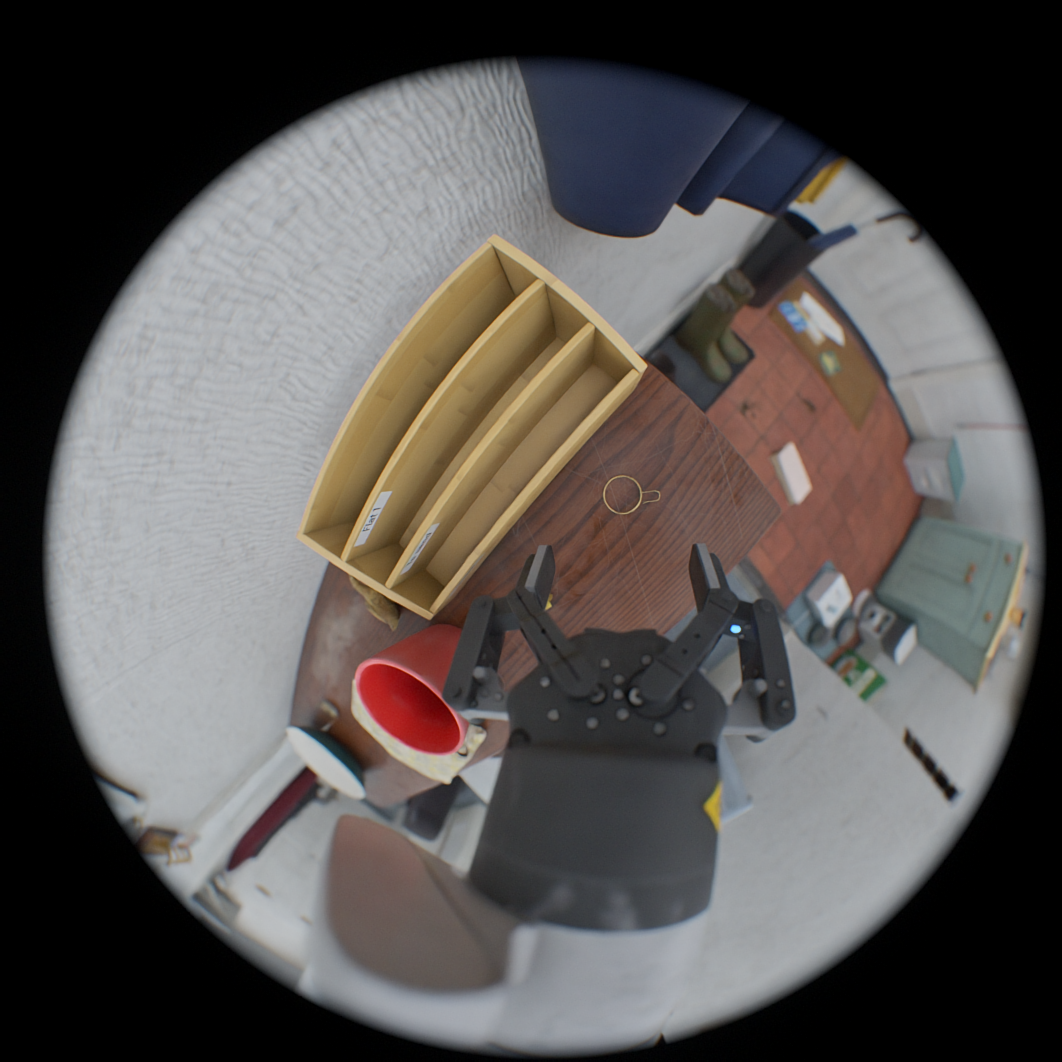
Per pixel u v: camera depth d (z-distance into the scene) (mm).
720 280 484
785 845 313
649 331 671
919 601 536
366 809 2192
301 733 396
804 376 728
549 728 85
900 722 475
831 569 910
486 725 306
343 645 312
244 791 486
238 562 148
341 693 344
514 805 53
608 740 78
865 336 525
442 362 163
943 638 367
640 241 222
